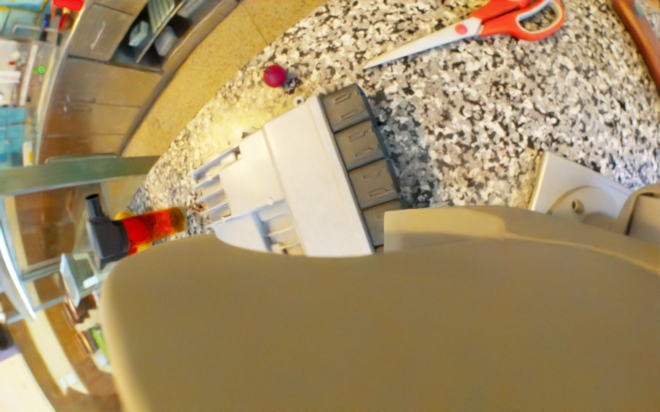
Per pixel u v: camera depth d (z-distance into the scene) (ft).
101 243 0.606
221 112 0.865
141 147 5.536
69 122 3.262
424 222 0.268
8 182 0.540
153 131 5.281
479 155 0.642
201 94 4.631
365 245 0.628
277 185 0.704
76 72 2.540
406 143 0.697
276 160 0.673
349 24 0.682
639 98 0.411
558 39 0.493
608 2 0.368
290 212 0.710
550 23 0.490
